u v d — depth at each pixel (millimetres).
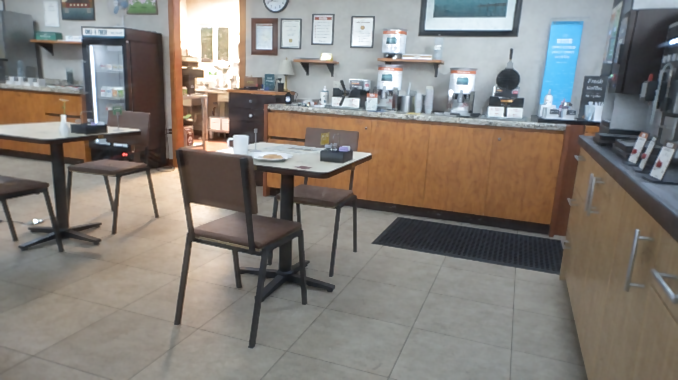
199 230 2254
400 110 4576
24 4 6517
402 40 4695
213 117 8763
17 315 2330
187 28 9183
